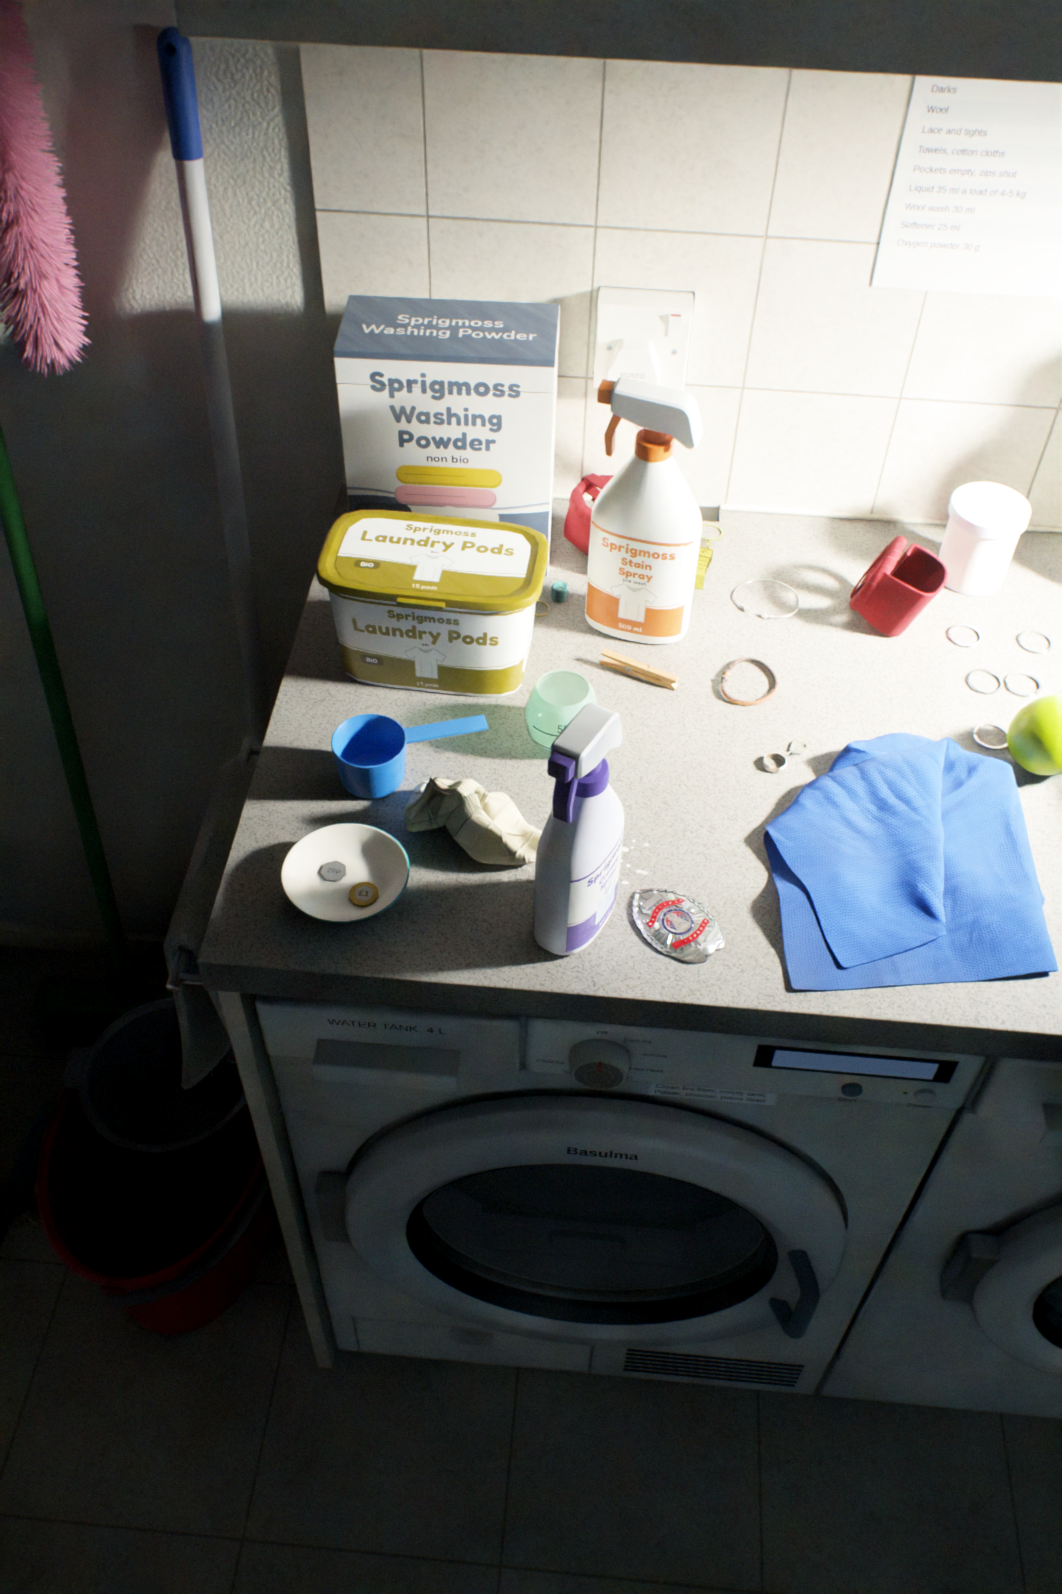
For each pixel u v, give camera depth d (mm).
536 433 1221
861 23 790
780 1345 1579
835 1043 1095
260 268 1277
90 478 1473
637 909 1066
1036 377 1283
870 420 1332
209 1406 1685
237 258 1272
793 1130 1212
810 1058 1107
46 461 1462
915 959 1043
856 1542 1598
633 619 1257
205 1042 1315
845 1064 1109
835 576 1350
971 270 1211
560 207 1203
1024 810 1148
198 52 1140
